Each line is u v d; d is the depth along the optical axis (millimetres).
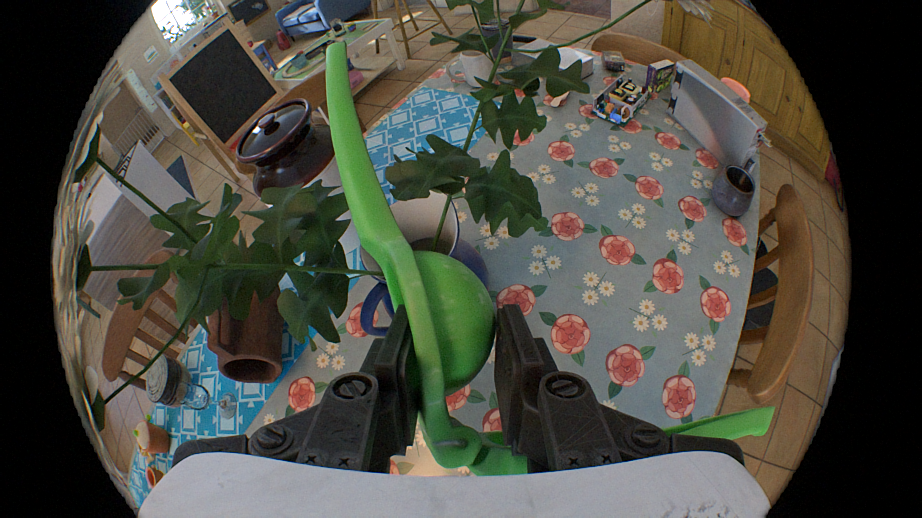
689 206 493
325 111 911
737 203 425
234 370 460
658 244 475
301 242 281
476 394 432
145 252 1102
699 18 1116
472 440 90
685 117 559
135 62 2394
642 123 610
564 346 437
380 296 331
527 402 73
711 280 424
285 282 599
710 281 423
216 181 2333
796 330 286
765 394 286
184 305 209
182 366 510
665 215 496
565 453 50
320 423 58
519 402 78
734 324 382
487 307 104
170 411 511
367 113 2199
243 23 3416
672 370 382
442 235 410
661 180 531
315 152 448
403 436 83
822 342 784
